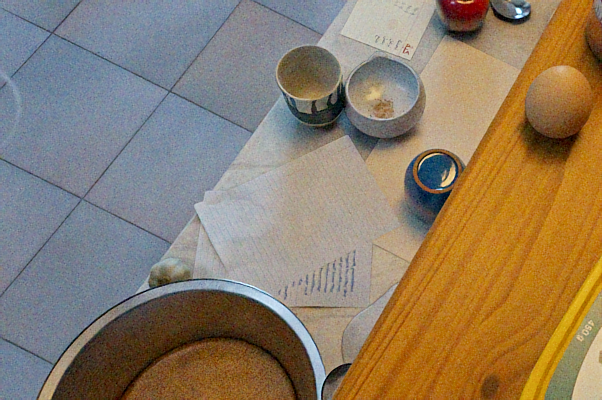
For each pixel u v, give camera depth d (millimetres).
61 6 2212
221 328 1000
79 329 1896
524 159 550
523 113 563
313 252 1075
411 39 1211
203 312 974
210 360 998
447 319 505
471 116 1167
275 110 1154
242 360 1002
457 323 504
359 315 1046
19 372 1856
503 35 1224
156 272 1023
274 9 2250
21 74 2130
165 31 2203
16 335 1886
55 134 2073
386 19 1221
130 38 2188
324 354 1028
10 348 1874
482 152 550
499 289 514
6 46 2157
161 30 2203
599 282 456
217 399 985
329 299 1054
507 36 1224
